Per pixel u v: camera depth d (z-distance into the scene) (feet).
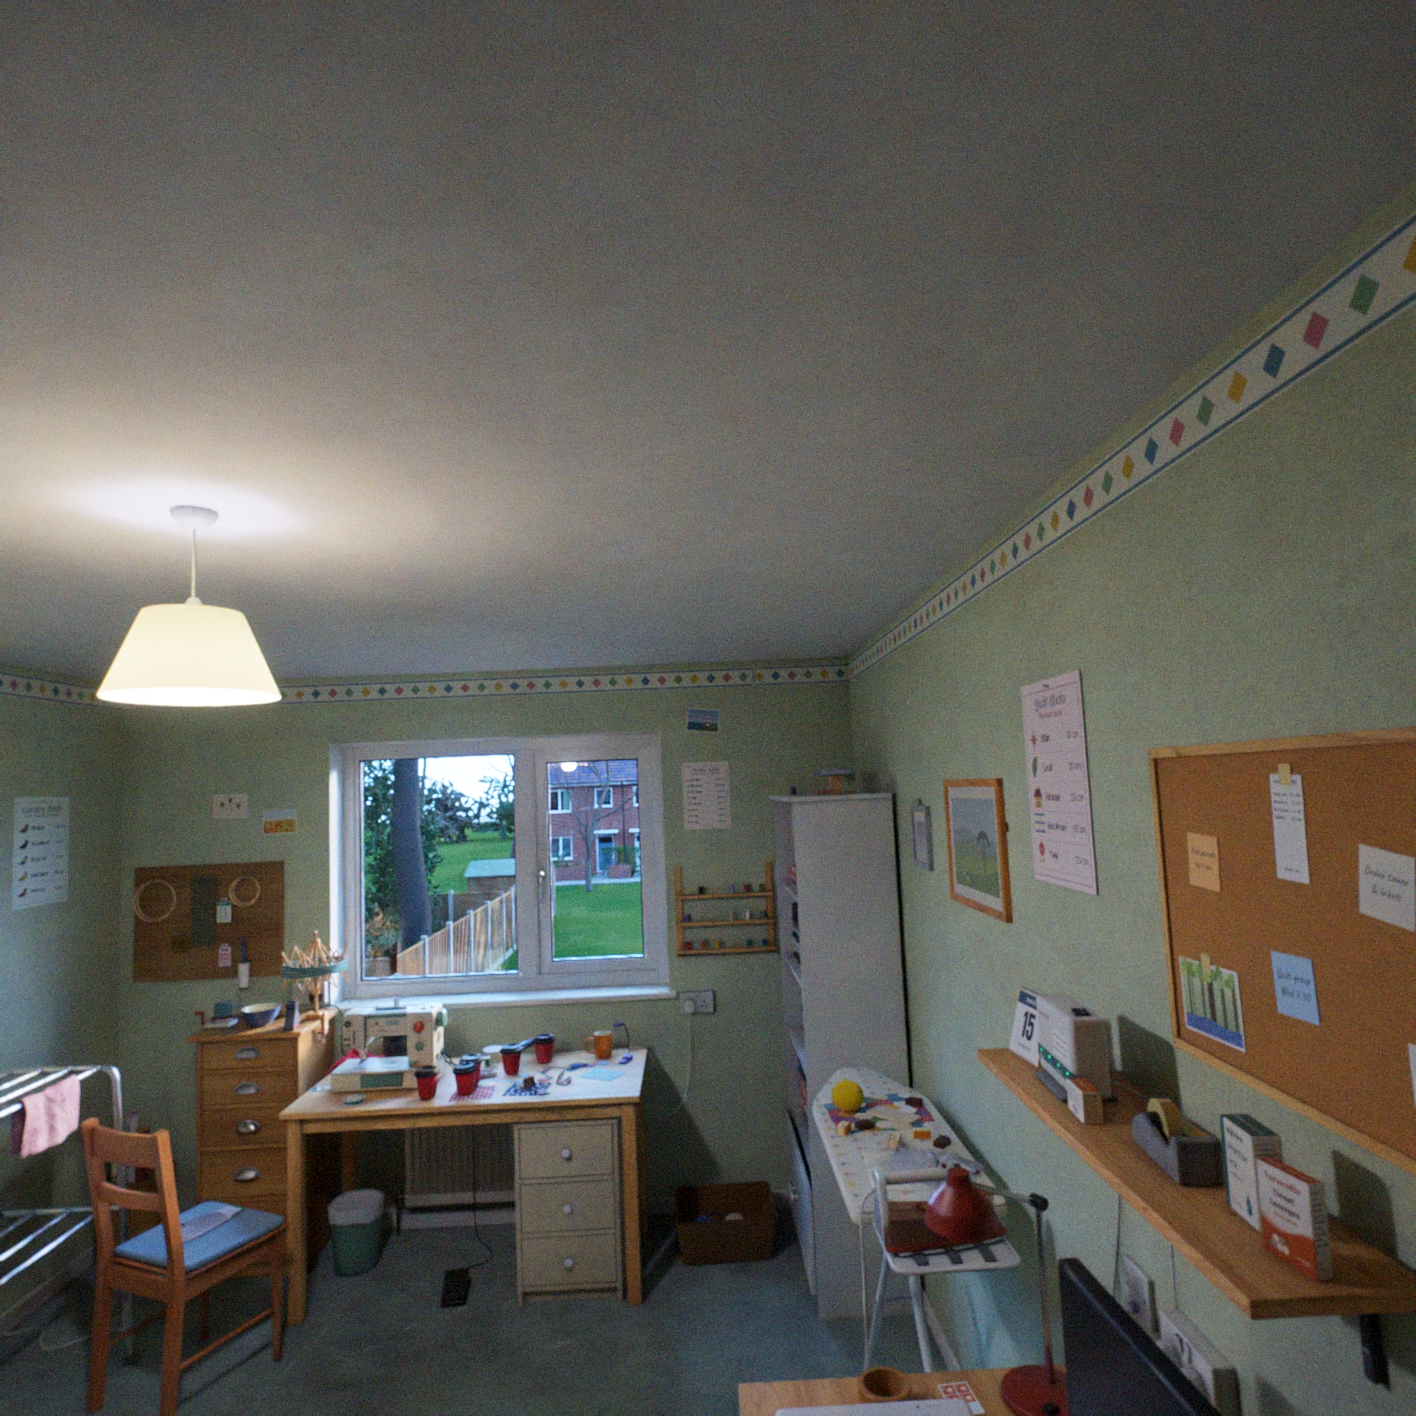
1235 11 2.249
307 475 5.159
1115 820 5.199
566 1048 13.084
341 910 13.582
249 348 3.699
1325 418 3.383
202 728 13.377
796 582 8.451
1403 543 3.041
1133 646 4.908
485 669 13.381
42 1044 11.460
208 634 5.373
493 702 13.507
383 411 4.352
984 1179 7.118
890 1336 9.846
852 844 10.665
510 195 2.823
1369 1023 3.244
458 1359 9.765
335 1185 12.846
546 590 8.341
